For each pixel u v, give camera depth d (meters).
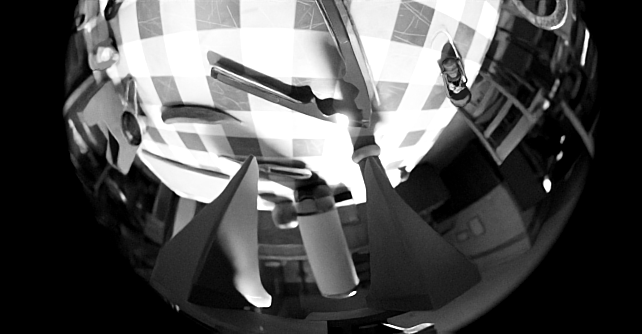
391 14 0.129
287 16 0.116
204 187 0.240
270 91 0.140
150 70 0.104
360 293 1.540
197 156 0.193
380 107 0.193
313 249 0.194
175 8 0.085
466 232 1.743
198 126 0.160
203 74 0.127
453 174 2.640
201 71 0.125
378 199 0.059
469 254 1.350
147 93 0.116
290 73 0.146
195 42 0.108
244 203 0.056
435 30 0.144
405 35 0.143
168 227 0.263
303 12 0.117
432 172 2.038
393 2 0.122
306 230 0.217
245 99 0.152
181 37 0.101
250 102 0.156
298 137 0.198
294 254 1.035
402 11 0.128
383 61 0.156
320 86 0.160
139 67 0.096
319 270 0.169
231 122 0.161
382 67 0.160
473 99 1.557
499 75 1.438
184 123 0.153
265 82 0.146
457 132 1.950
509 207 1.100
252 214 0.061
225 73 0.121
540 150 1.907
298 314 0.951
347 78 0.146
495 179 1.620
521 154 1.284
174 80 0.121
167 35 0.094
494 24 0.147
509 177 1.395
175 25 0.093
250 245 0.050
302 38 0.129
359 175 0.298
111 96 0.079
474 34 0.153
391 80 0.172
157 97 0.124
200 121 0.141
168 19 0.087
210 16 0.100
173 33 0.096
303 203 0.238
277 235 0.526
